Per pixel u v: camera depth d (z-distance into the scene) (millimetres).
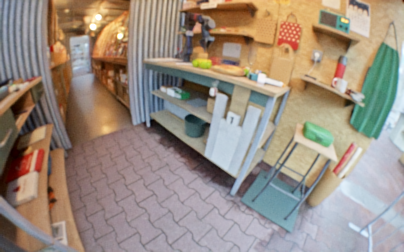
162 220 816
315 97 870
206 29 791
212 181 1174
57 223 459
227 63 1200
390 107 355
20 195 273
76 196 791
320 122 889
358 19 353
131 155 1328
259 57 1109
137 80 1580
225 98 783
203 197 1025
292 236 698
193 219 853
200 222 837
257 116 675
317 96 854
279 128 1193
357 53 485
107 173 1075
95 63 4240
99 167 1112
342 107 714
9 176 300
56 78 1427
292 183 1170
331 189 749
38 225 244
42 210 307
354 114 624
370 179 1058
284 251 607
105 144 1402
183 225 805
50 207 520
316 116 905
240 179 936
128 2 2049
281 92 684
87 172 1025
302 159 1086
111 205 828
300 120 1022
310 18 649
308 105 934
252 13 957
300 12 681
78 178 940
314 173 1013
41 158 519
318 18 556
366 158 1562
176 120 1692
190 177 1191
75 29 3366
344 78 638
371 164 1381
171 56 1747
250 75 747
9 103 224
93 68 4856
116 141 1479
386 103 381
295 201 967
